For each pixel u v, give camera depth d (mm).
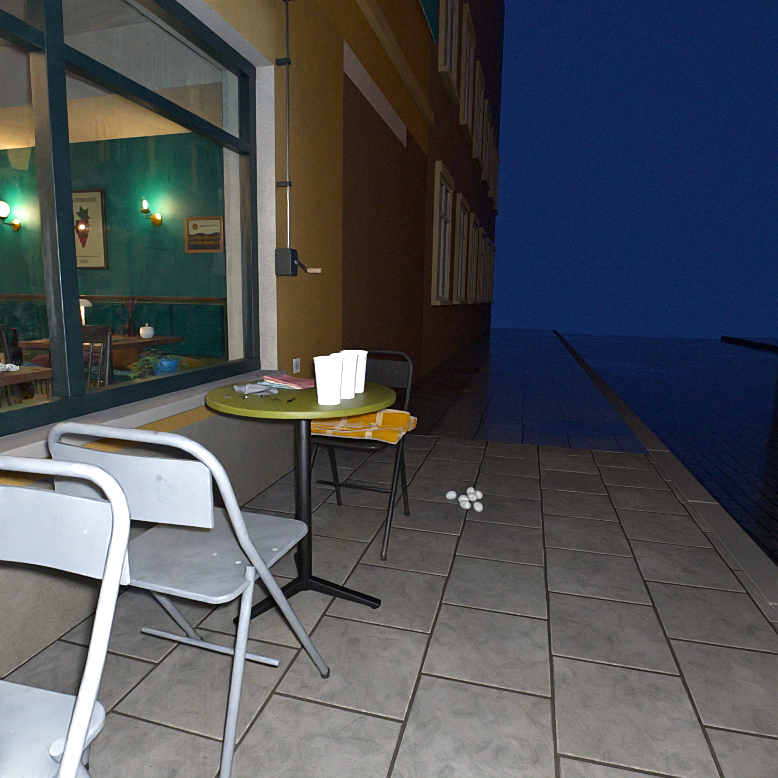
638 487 2930
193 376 2298
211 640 1559
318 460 3312
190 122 2168
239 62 2480
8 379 1736
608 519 2488
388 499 2694
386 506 2602
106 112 3336
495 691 1375
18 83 3185
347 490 2811
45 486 1480
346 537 2258
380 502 2652
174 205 3876
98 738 1191
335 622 1661
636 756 1172
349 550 2142
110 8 2759
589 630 1638
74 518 737
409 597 1810
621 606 1772
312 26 3004
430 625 1654
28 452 1379
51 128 1535
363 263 4224
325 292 3469
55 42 1522
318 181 3240
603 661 1494
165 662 1456
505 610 1741
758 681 1412
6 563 1372
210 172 3760
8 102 3226
